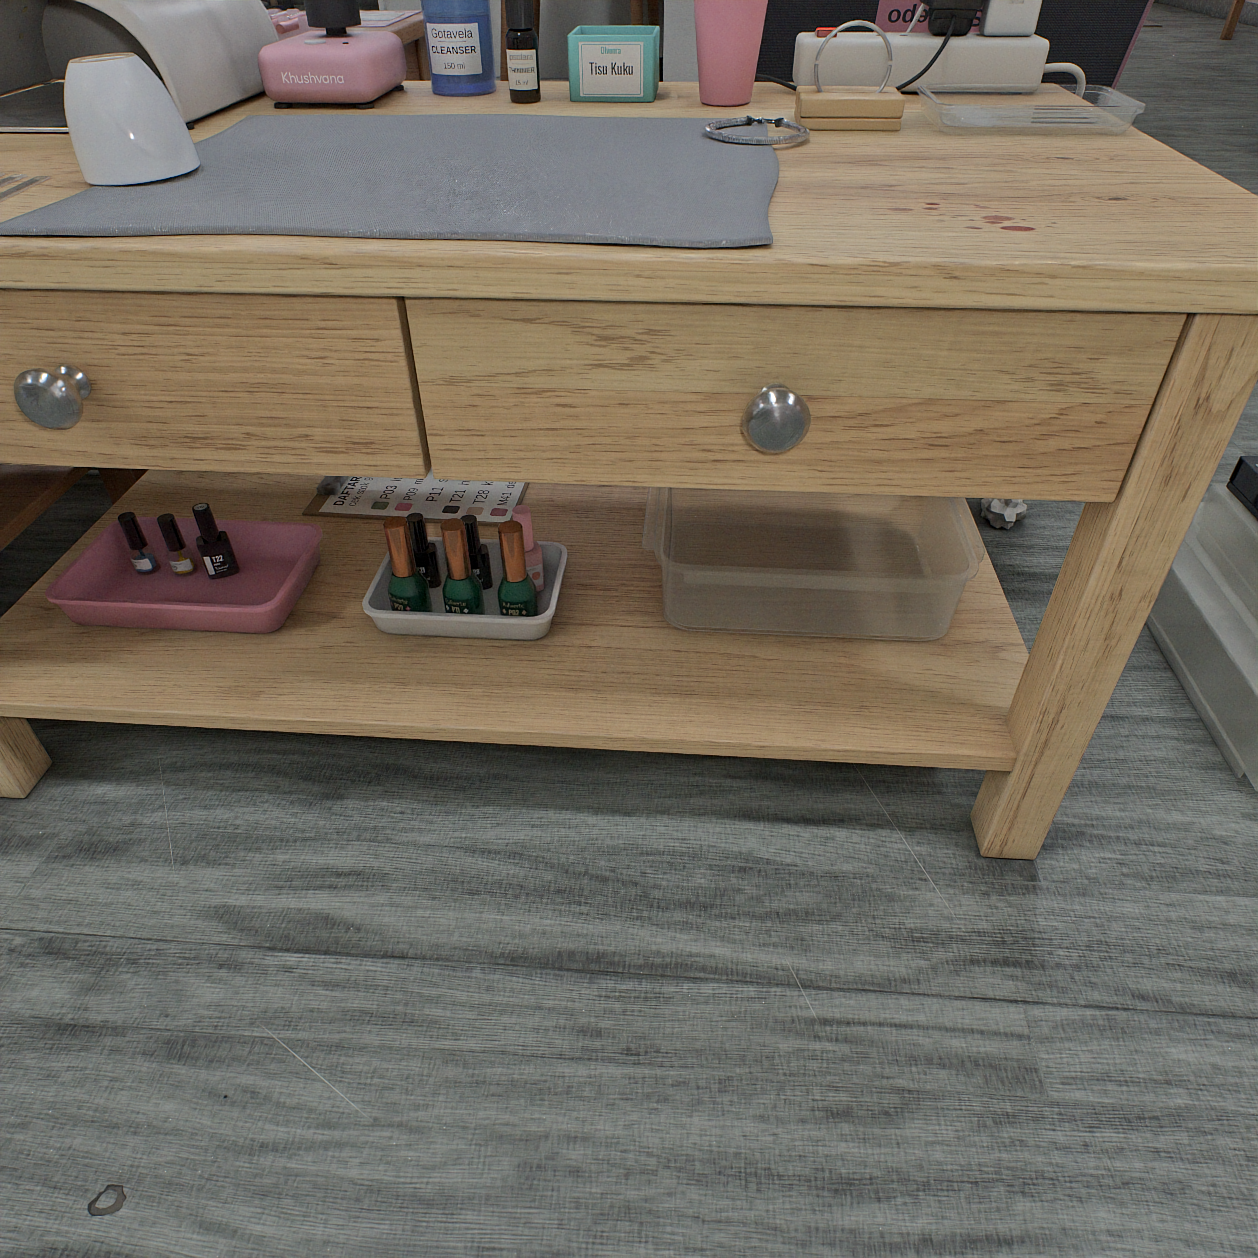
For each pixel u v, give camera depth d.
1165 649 0.881
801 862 0.690
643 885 0.675
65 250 0.428
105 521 0.872
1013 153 0.562
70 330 0.479
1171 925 0.645
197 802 0.740
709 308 0.445
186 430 0.513
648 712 0.662
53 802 0.742
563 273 0.416
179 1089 0.561
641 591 0.778
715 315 0.447
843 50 0.713
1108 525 0.504
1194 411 0.454
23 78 0.758
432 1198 0.513
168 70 0.613
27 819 0.728
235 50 0.696
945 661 0.704
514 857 0.696
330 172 0.529
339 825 0.721
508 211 0.458
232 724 0.670
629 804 0.735
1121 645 0.551
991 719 0.654
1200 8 5.528
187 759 0.778
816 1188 0.516
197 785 0.755
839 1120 0.544
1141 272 0.396
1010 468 0.486
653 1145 0.534
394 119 0.648
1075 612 0.542
